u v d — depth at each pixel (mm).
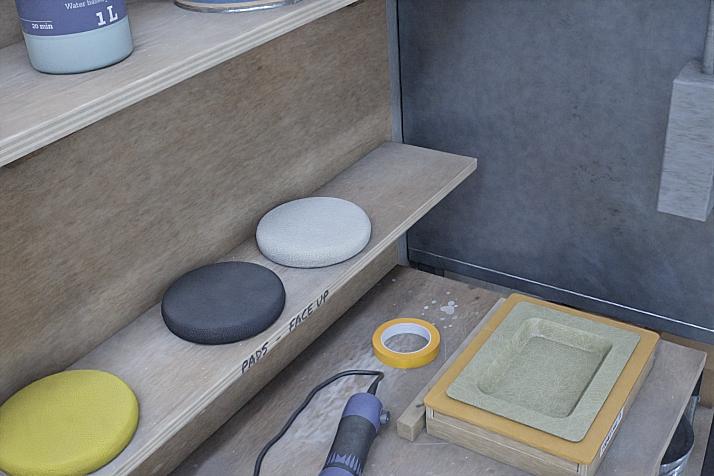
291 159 1203
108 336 979
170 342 962
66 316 917
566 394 1165
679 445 1734
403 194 1242
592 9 1199
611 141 1278
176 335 963
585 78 1254
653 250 1324
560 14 1229
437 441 1160
